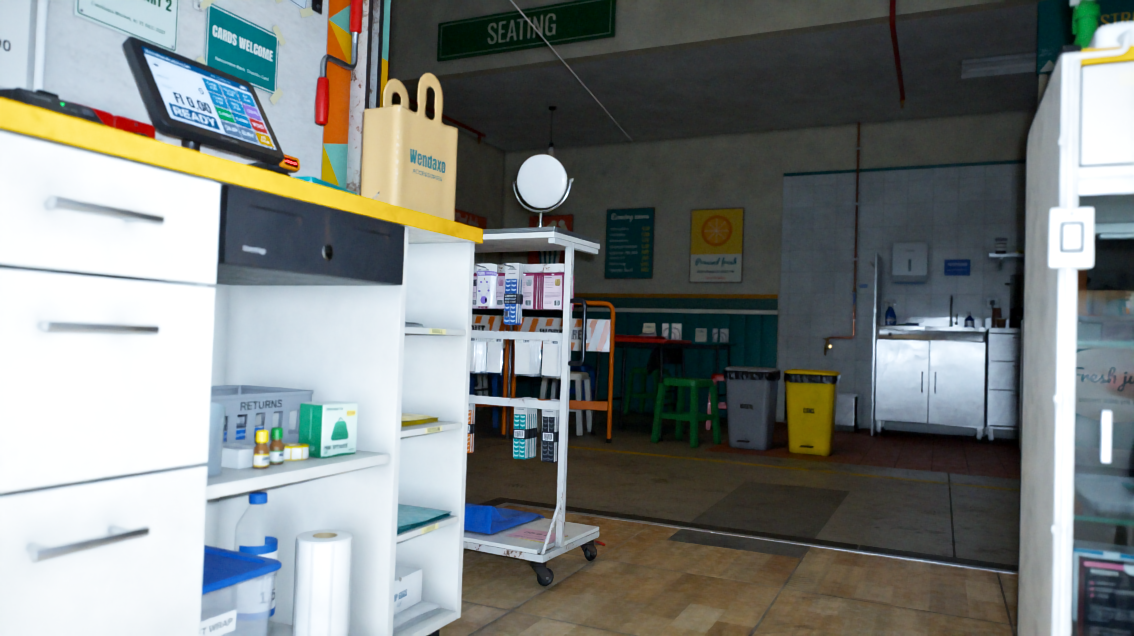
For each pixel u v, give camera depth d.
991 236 6.791
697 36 5.461
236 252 1.144
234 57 1.725
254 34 1.773
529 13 6.000
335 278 1.364
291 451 1.389
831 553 2.704
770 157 7.617
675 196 8.006
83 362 0.941
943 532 3.081
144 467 1.016
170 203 1.042
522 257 8.724
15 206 0.868
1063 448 0.950
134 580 1.006
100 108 1.457
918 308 7.012
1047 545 1.016
